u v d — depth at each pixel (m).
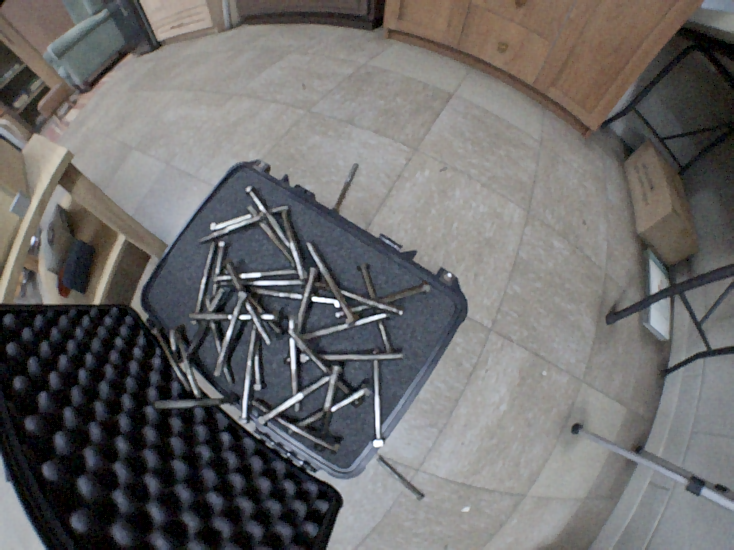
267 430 0.335
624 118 0.675
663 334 0.480
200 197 0.561
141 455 0.156
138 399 0.231
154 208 0.551
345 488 0.423
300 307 0.355
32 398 0.069
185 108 0.655
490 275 0.542
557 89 0.600
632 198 0.649
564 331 0.518
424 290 0.389
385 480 0.431
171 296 0.380
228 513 0.181
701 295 0.390
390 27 0.699
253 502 0.207
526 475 0.430
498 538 0.376
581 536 0.334
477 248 0.555
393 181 0.586
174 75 0.740
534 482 0.423
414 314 0.393
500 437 0.457
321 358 0.356
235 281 0.348
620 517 0.295
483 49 0.630
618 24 0.197
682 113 0.337
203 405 0.286
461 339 0.507
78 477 0.068
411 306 0.395
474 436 0.458
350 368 0.370
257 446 0.308
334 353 0.374
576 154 0.673
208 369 0.357
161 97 0.691
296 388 0.342
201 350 0.363
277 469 0.289
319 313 0.387
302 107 0.642
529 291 0.537
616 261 0.577
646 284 0.552
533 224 0.581
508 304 0.528
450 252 0.549
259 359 0.356
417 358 0.377
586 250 0.575
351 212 0.562
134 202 0.555
